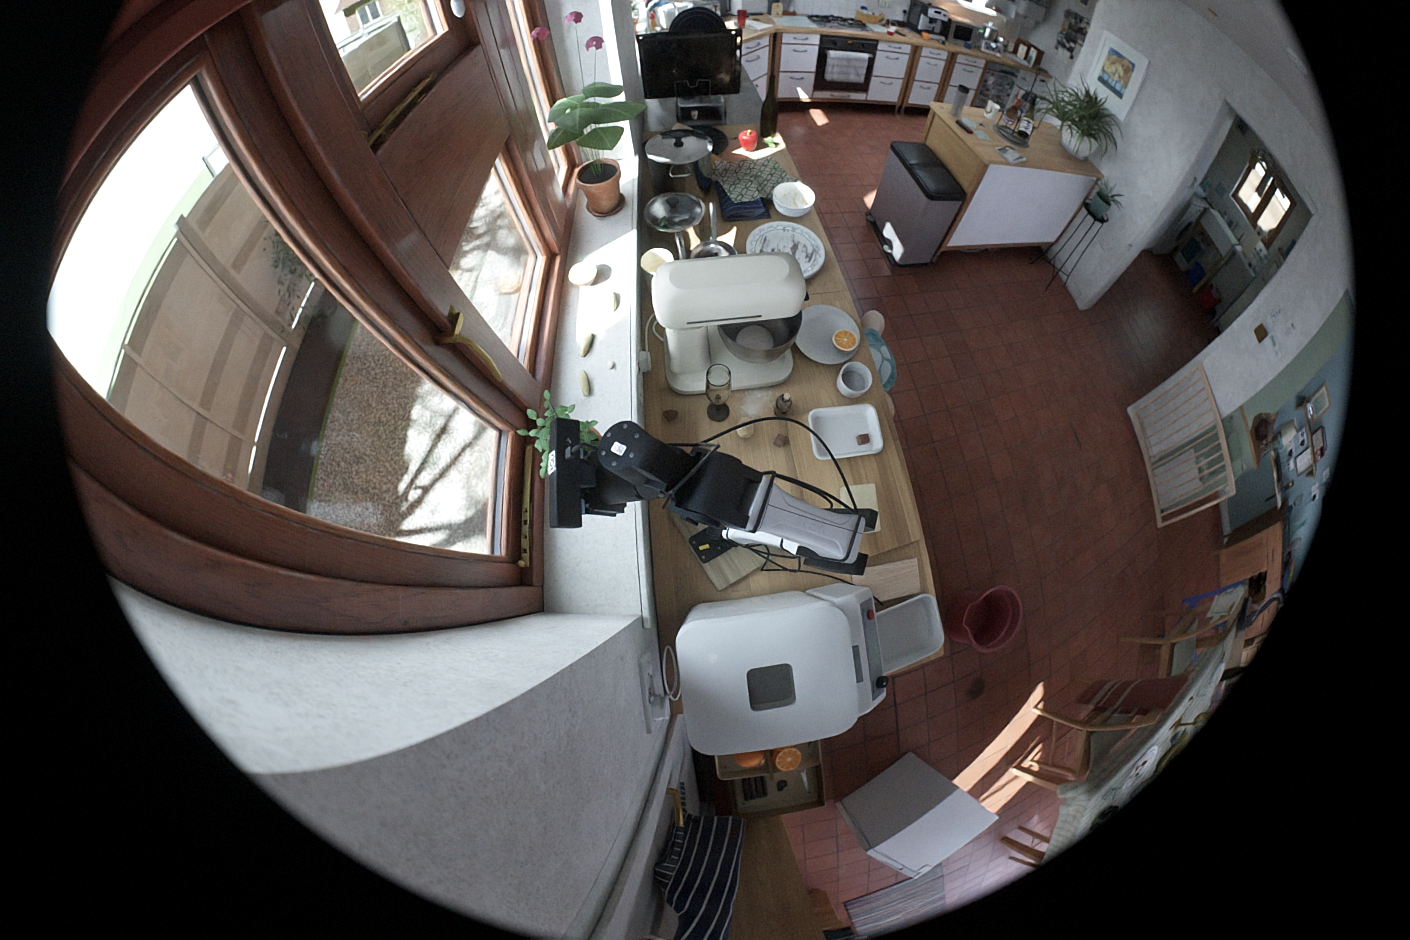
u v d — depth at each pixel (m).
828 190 2.894
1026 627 1.080
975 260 2.458
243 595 0.086
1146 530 1.139
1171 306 2.107
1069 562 1.218
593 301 0.992
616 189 1.131
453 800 0.054
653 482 0.391
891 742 0.877
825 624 0.460
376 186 0.330
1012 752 0.614
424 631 0.272
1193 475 0.960
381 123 0.343
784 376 1.006
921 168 2.056
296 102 0.195
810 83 3.378
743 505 0.406
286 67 0.170
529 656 0.264
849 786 0.751
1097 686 0.537
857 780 0.768
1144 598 0.868
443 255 0.475
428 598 0.302
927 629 0.622
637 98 1.664
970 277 2.363
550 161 0.975
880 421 0.920
